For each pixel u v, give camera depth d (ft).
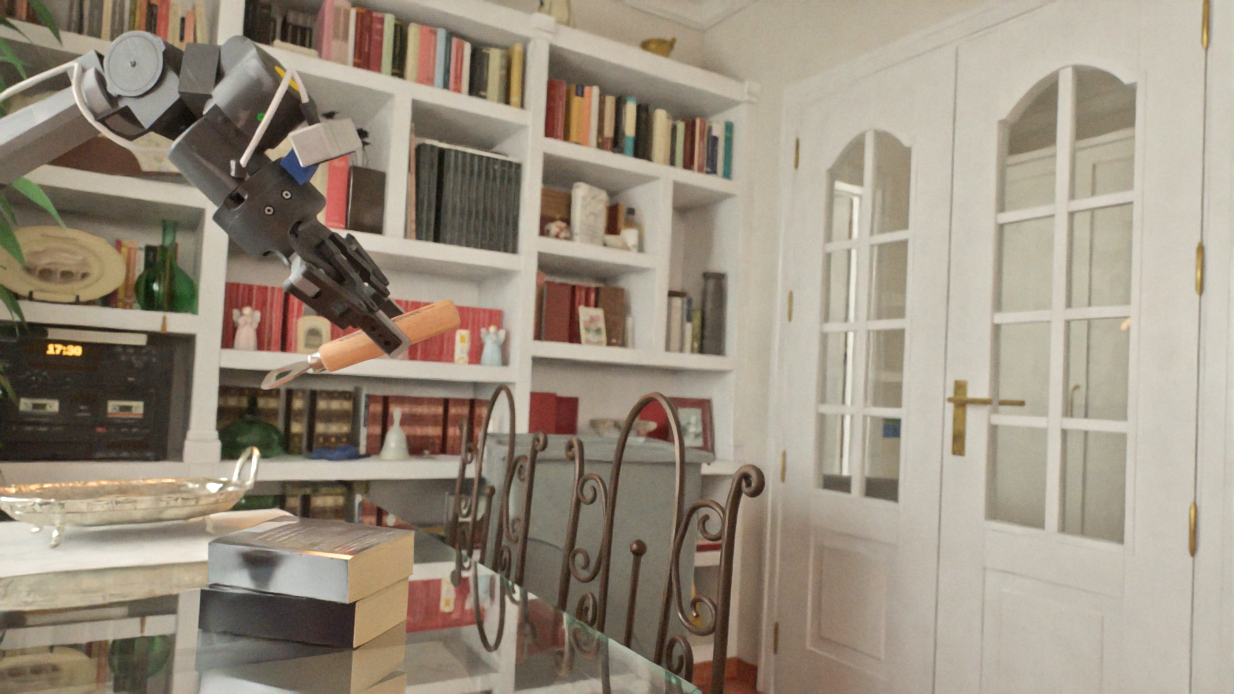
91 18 6.543
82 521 3.669
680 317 9.412
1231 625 5.250
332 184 7.272
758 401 9.425
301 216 2.012
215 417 6.656
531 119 8.181
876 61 8.157
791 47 9.315
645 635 5.901
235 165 1.939
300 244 2.008
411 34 7.661
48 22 5.602
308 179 2.080
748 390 9.590
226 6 6.707
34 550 3.598
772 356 9.184
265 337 7.232
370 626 2.598
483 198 8.034
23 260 5.274
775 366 9.138
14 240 5.283
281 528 2.796
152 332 6.816
